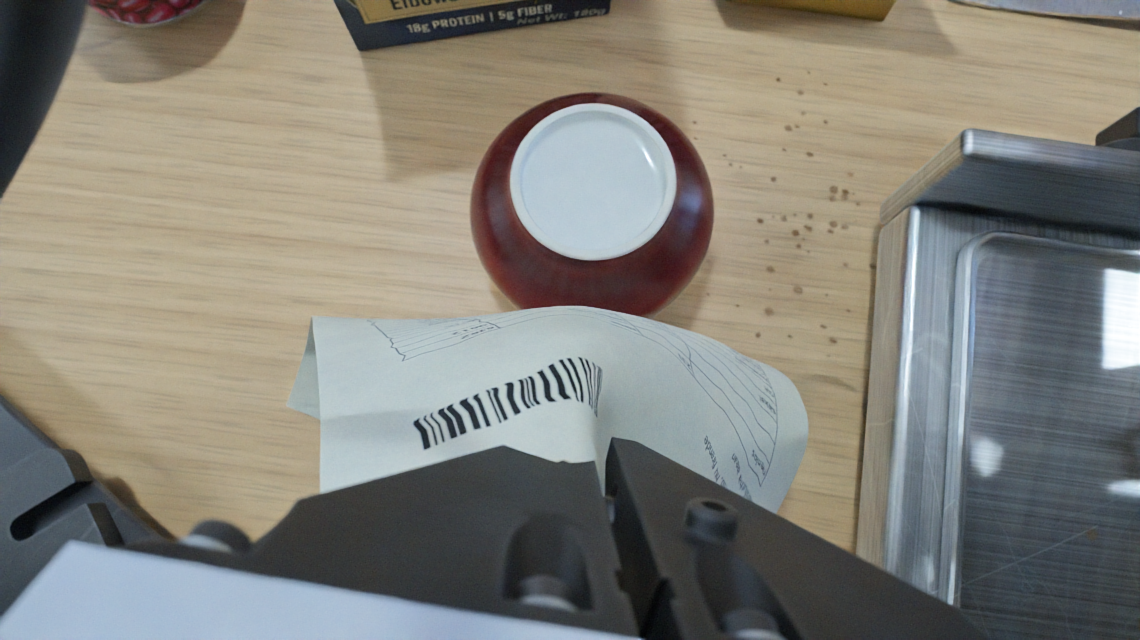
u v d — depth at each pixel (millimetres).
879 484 233
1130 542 215
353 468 109
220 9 305
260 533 265
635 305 238
